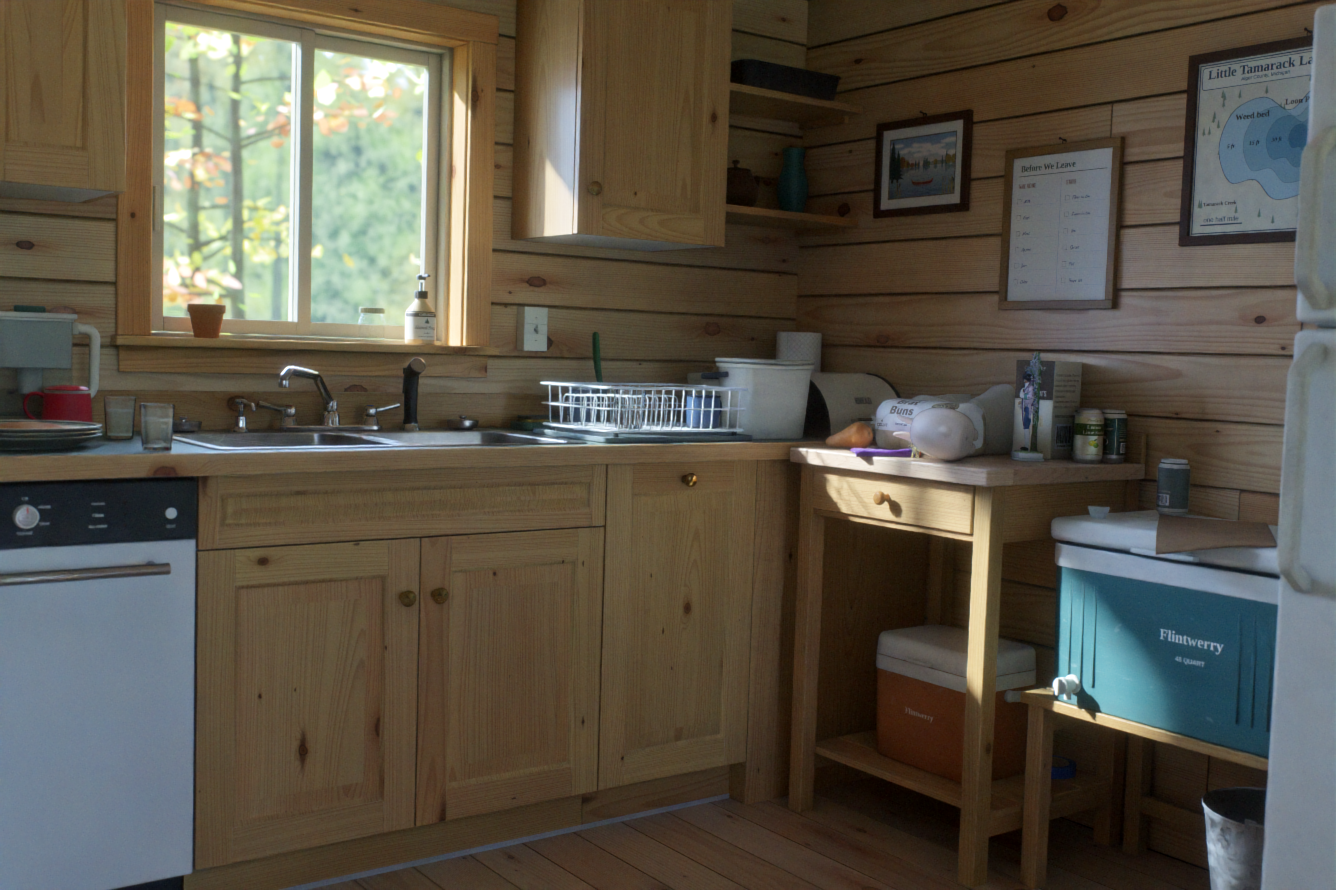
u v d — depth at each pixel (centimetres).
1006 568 349.9
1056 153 334.0
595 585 307.5
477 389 351.3
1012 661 313.5
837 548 351.4
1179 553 258.9
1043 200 338.1
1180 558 257.5
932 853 310.0
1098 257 325.3
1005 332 349.2
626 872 292.8
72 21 258.8
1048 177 336.7
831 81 378.8
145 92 296.1
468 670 289.8
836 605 352.6
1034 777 290.1
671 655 321.9
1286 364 288.6
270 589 263.5
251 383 316.2
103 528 242.0
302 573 266.3
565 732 306.4
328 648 270.7
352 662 273.9
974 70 356.4
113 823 247.1
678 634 322.7
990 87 352.2
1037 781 289.5
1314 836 210.7
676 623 322.1
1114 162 320.2
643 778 319.5
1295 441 206.4
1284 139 287.5
